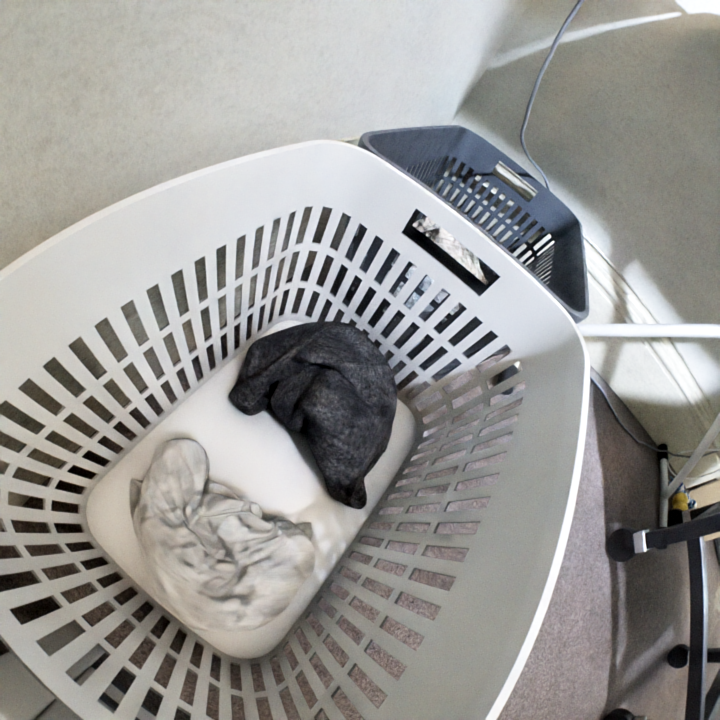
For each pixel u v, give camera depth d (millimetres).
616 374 710
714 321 475
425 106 438
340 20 180
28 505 200
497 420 296
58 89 77
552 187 572
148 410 277
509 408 531
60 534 172
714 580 572
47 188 112
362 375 345
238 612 192
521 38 393
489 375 343
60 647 110
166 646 161
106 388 256
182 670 145
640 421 731
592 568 422
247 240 265
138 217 154
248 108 201
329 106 275
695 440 628
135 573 223
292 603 268
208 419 335
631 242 531
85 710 52
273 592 215
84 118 103
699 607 224
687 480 703
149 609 211
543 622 341
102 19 65
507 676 92
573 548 430
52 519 172
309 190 293
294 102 234
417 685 118
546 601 118
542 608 115
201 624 181
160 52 108
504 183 589
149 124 144
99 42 75
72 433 190
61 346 149
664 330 436
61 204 128
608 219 537
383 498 359
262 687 207
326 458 303
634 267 556
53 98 78
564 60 380
